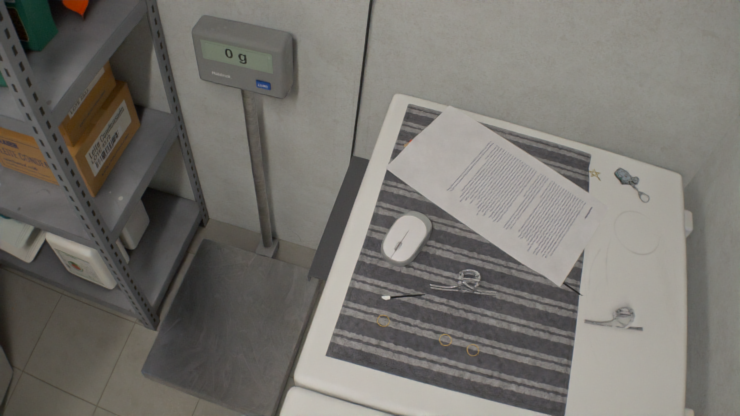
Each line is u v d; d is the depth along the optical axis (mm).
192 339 1721
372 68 1298
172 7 1299
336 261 964
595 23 1043
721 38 971
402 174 1064
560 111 1242
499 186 1067
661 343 915
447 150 1105
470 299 936
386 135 1119
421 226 971
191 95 1541
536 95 1227
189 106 1582
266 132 1583
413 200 1036
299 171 1686
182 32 1358
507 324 915
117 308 1747
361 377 855
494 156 1106
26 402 1618
